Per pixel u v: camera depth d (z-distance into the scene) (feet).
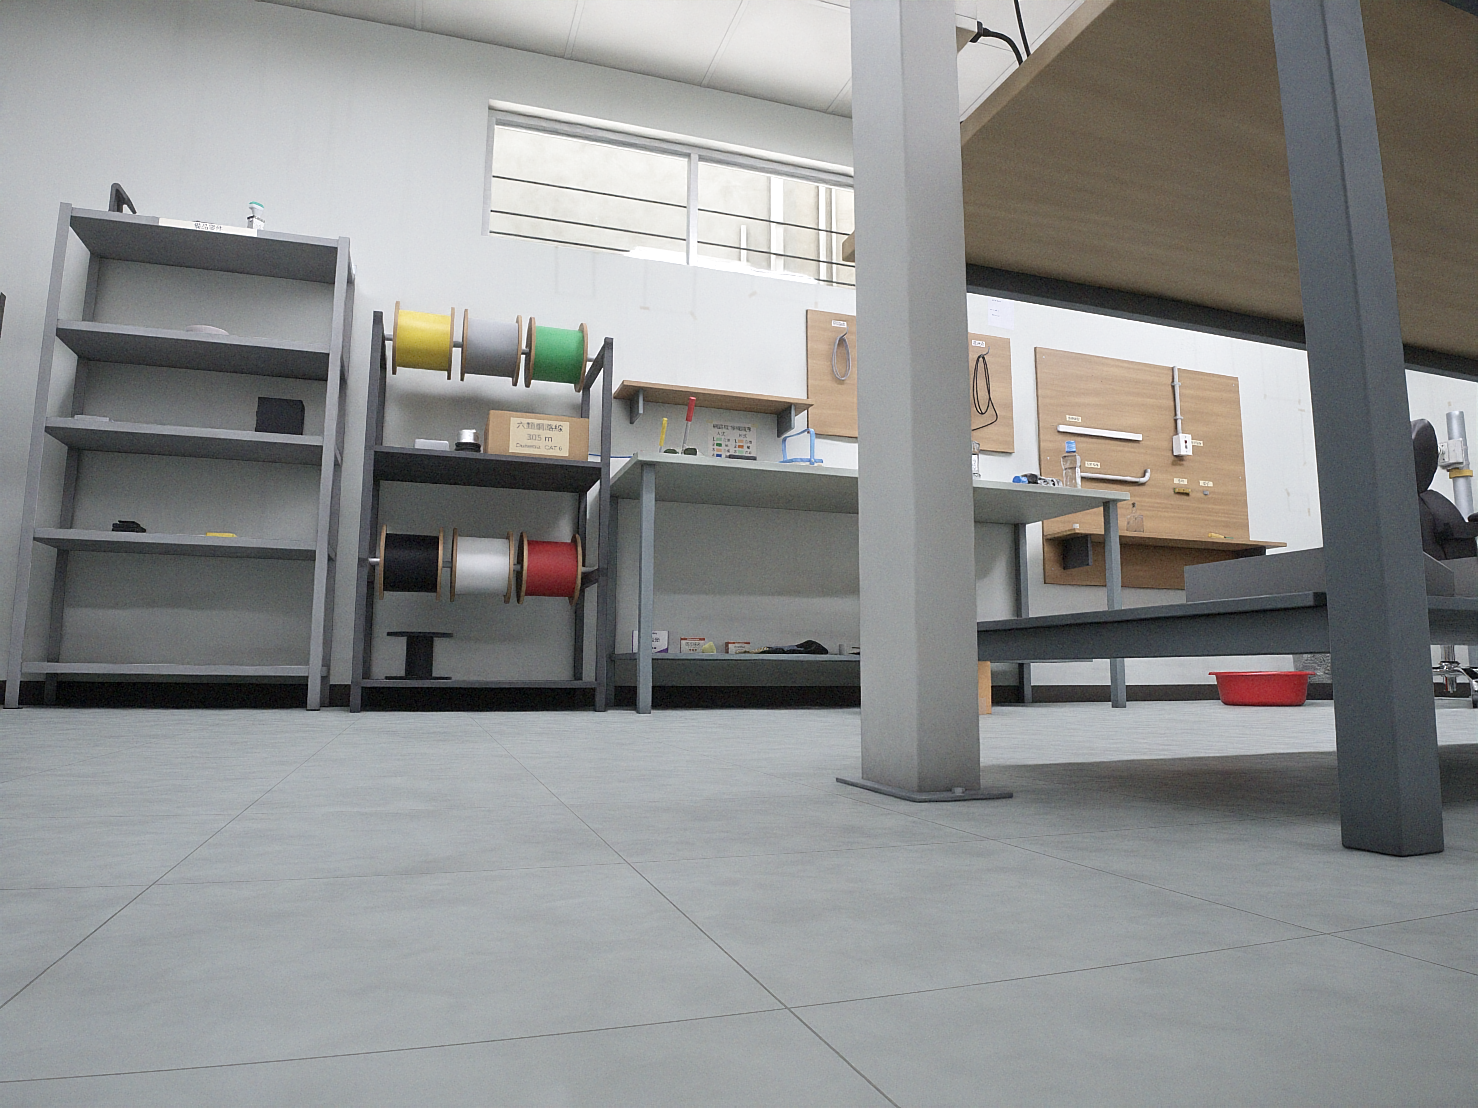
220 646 10.424
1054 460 14.390
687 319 12.757
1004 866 2.096
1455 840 2.328
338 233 11.387
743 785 3.615
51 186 10.387
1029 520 13.655
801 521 12.944
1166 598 14.870
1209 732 6.795
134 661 10.122
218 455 10.440
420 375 11.510
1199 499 15.264
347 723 7.439
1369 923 1.569
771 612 12.638
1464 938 1.461
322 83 11.534
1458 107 3.565
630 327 12.476
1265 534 15.748
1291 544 15.923
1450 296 5.410
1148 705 12.582
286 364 10.484
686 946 1.477
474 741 5.731
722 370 12.834
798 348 13.254
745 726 7.581
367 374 11.305
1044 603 14.089
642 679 9.764
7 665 9.713
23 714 7.846
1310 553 3.269
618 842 2.384
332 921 1.588
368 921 1.594
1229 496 15.492
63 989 1.203
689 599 12.288
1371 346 2.295
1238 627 2.655
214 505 10.577
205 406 10.668
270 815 2.725
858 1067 1.017
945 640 3.361
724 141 13.276
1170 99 3.597
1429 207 4.367
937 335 3.508
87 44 10.679
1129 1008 1.190
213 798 3.052
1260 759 4.639
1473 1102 0.891
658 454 9.980
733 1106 0.922
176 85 10.960
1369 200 2.366
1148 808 2.983
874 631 3.632
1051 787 3.554
